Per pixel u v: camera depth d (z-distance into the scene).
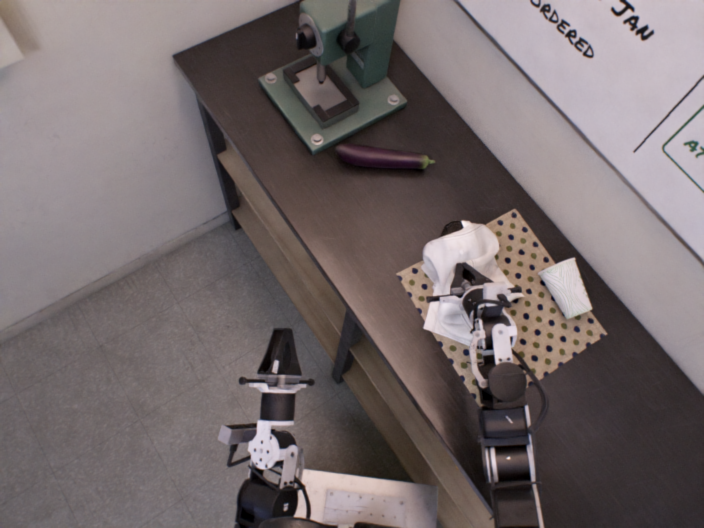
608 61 0.907
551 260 1.221
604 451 1.075
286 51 1.382
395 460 1.898
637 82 0.882
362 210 1.231
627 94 0.909
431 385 1.097
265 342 2.016
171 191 1.815
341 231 1.208
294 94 1.308
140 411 1.893
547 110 1.099
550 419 1.090
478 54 1.186
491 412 0.909
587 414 1.100
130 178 1.641
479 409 0.931
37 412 1.866
